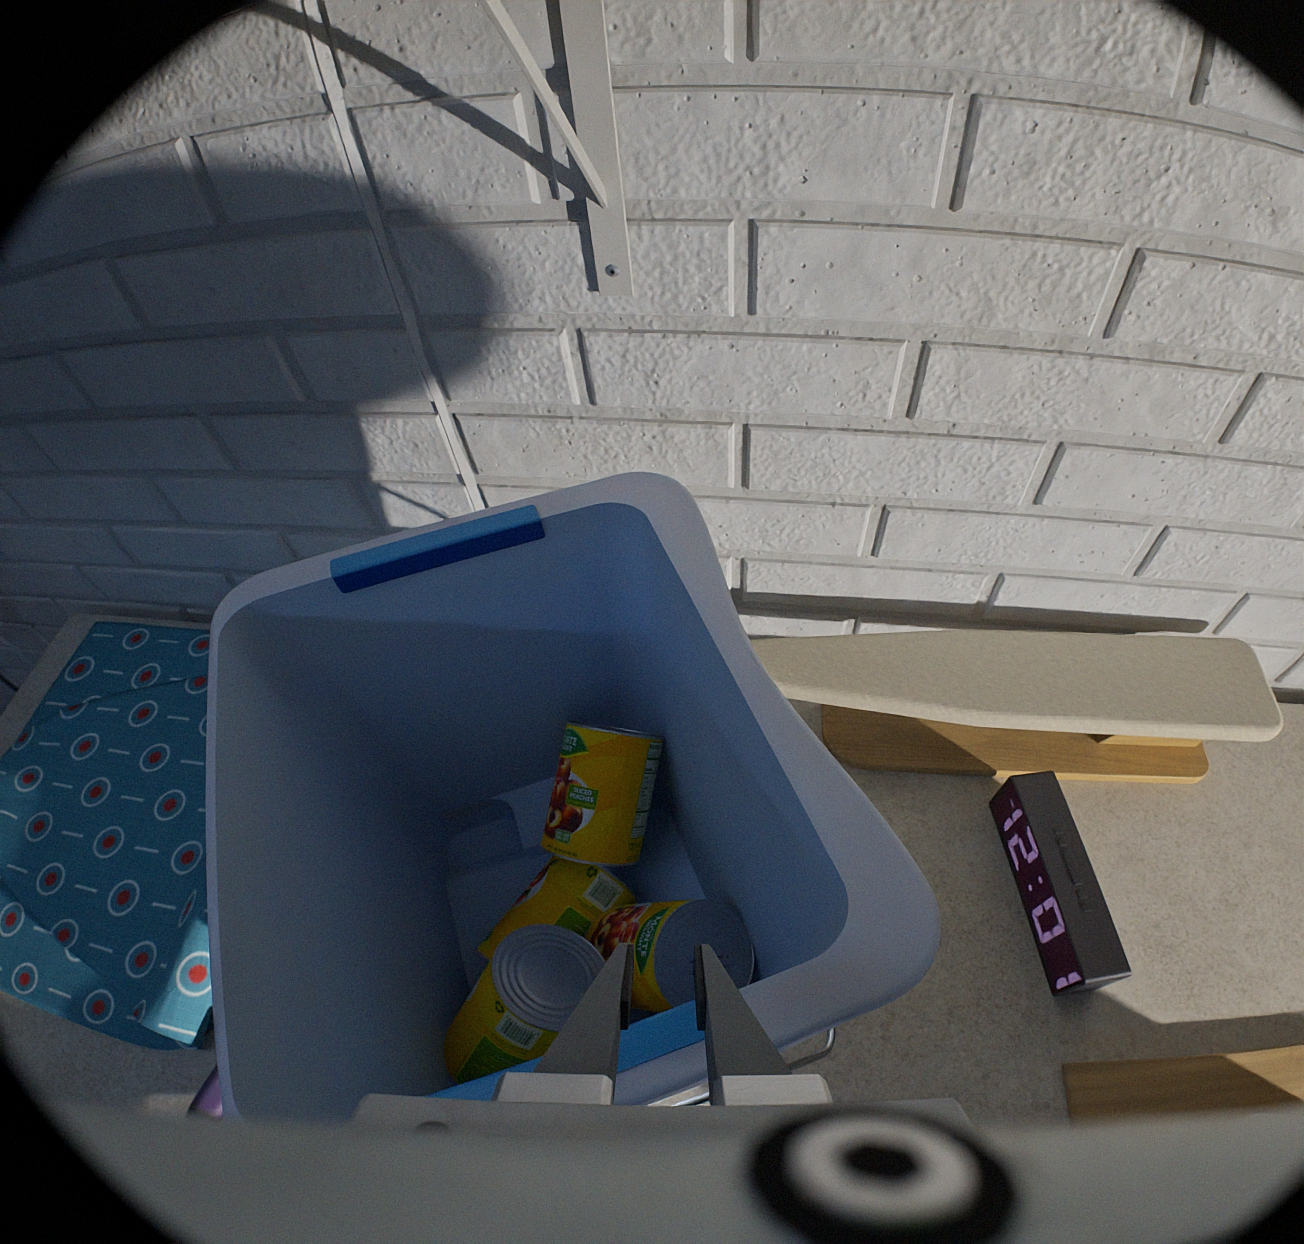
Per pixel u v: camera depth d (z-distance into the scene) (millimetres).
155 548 732
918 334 451
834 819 289
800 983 251
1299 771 646
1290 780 641
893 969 253
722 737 384
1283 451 477
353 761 487
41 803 651
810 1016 244
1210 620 638
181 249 438
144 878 603
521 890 588
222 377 529
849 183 374
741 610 710
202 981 528
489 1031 396
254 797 337
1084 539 576
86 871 607
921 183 369
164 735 700
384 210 412
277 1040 271
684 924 441
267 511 662
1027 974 550
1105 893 587
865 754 663
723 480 569
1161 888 586
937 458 527
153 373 530
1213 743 671
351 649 428
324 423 562
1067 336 437
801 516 593
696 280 434
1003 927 575
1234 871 591
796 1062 337
